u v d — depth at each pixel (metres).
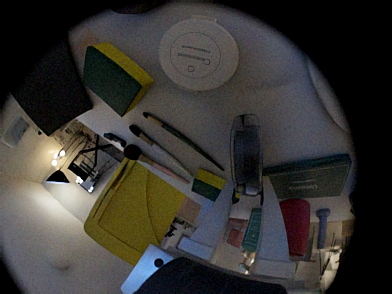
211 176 0.198
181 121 0.134
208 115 0.106
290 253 0.101
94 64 0.052
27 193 1.038
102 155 3.093
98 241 0.561
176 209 0.754
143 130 0.191
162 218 0.720
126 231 0.636
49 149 1.832
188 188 0.341
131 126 0.183
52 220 1.391
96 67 0.056
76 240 1.601
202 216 1.741
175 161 0.223
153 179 0.790
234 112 0.085
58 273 0.578
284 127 0.060
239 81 0.055
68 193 2.455
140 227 0.661
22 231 0.447
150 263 0.054
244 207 0.251
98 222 0.610
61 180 1.904
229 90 0.068
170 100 0.110
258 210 0.208
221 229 0.072
